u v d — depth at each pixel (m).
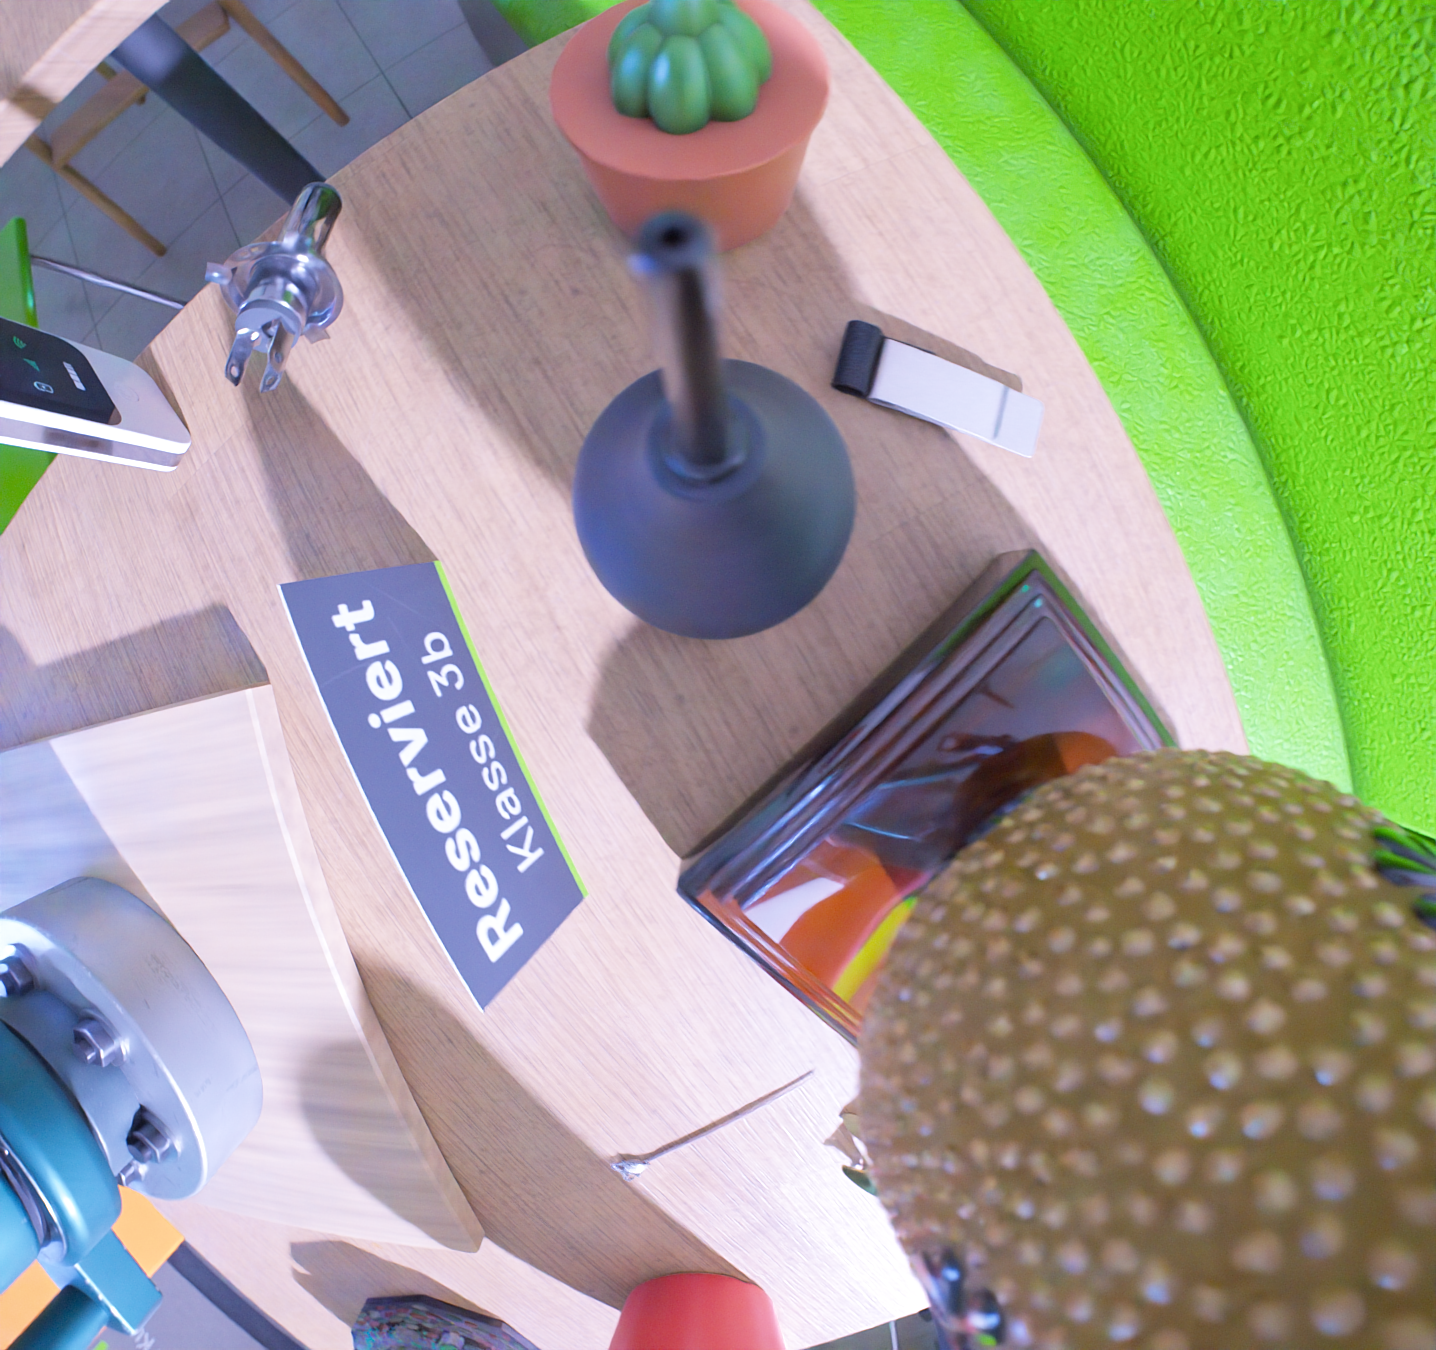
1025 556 0.165
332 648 0.145
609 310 0.180
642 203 0.137
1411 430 0.282
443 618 0.186
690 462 0.093
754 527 0.114
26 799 0.195
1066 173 0.406
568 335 0.181
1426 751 0.375
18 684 0.204
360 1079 0.206
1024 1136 0.060
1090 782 0.097
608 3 0.390
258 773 0.188
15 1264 0.096
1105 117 0.364
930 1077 0.079
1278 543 0.447
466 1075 0.221
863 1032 0.112
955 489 0.185
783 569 0.132
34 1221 0.108
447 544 0.191
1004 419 0.177
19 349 0.117
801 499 0.121
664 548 0.121
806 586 0.141
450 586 0.193
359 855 0.208
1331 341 0.310
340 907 0.211
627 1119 0.222
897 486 0.186
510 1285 0.244
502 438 0.186
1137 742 0.161
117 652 0.200
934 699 0.166
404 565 0.177
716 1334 0.196
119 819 0.194
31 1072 0.123
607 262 0.177
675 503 0.100
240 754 0.187
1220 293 0.384
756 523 0.113
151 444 0.163
